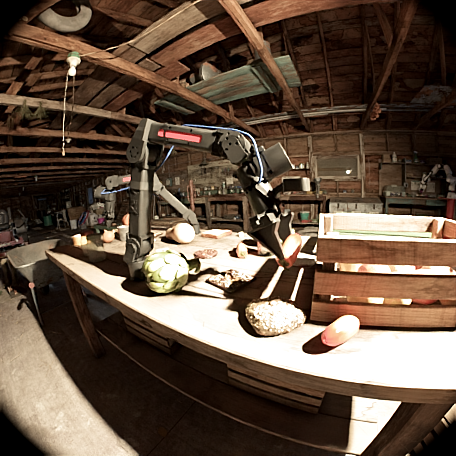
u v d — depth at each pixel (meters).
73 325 1.298
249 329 0.331
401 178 3.393
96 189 0.918
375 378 0.183
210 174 5.644
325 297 0.324
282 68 1.836
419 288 0.236
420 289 0.236
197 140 0.412
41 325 1.209
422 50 1.710
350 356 0.232
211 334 0.322
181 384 0.695
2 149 2.397
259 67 1.801
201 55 3.015
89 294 1.853
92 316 1.465
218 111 2.930
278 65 1.774
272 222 0.332
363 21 1.697
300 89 3.196
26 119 3.363
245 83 2.213
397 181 3.451
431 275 0.228
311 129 4.091
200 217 5.796
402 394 0.157
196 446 0.542
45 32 0.743
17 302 1.470
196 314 0.385
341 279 0.296
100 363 0.964
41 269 1.257
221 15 2.235
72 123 2.536
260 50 1.383
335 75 2.801
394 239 0.249
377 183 3.766
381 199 3.611
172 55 1.494
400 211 3.601
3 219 3.217
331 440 0.397
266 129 4.594
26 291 1.728
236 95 2.566
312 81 3.066
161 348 0.894
